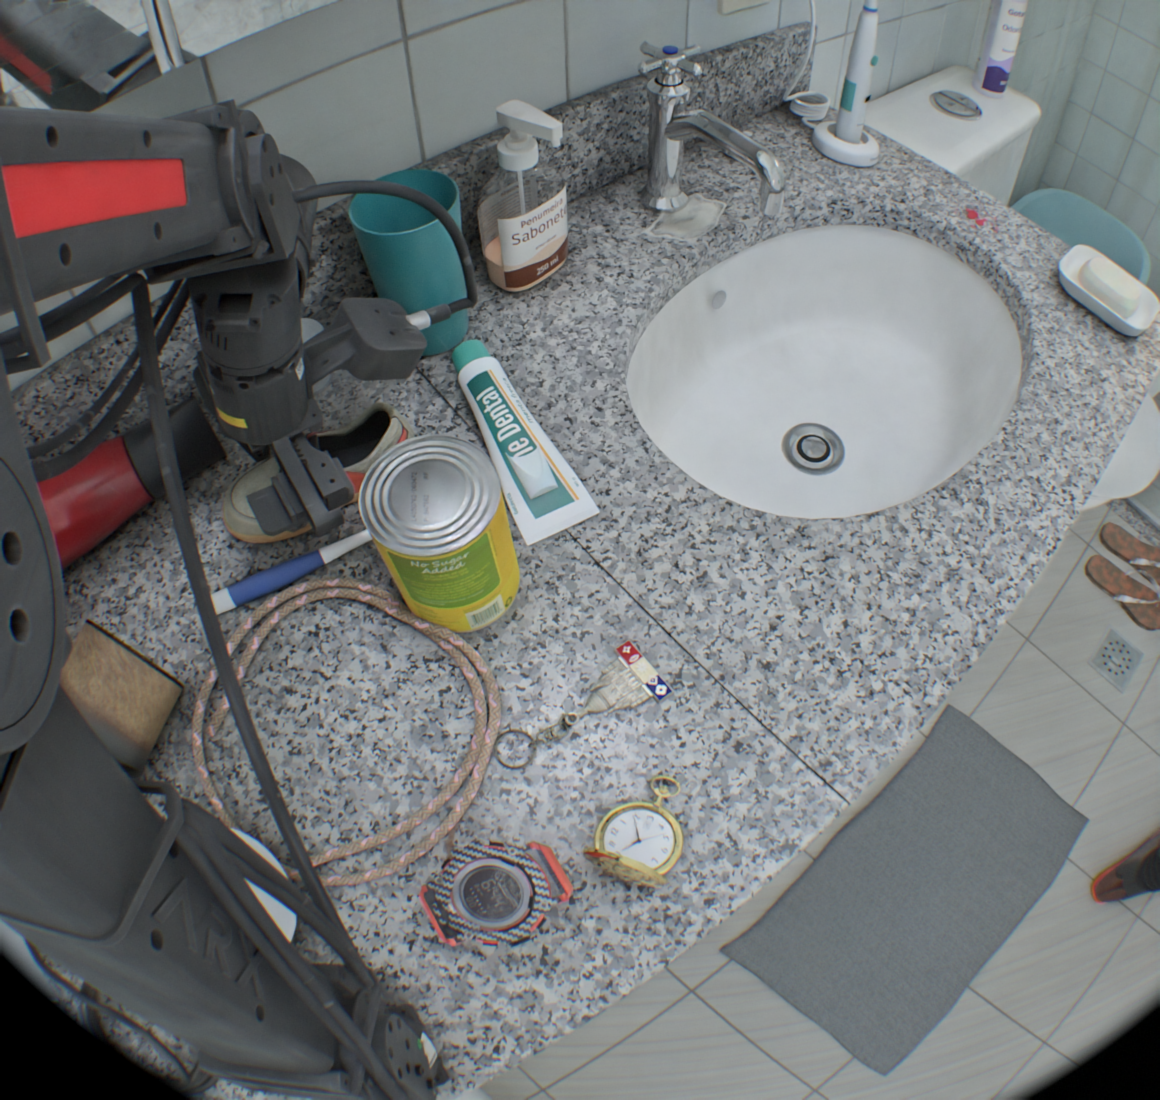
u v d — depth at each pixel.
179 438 0.467
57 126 0.142
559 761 0.384
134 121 0.189
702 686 0.414
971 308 0.731
